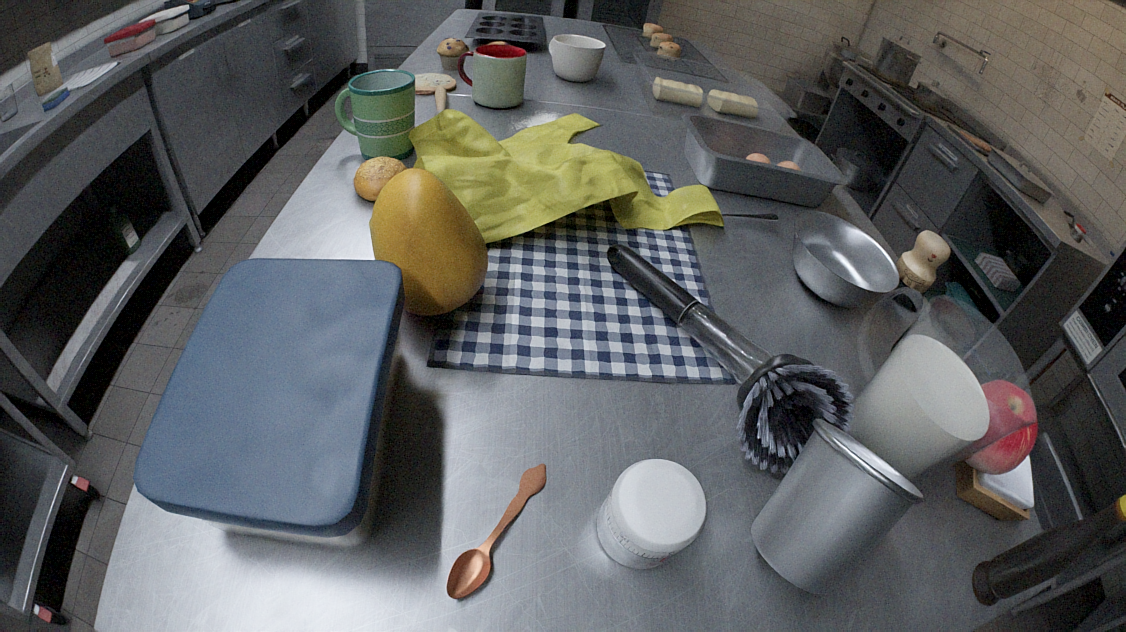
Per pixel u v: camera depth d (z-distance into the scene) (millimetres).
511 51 728
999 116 1736
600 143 694
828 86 2990
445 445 328
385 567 261
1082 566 866
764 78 3250
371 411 242
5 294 927
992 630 945
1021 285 1536
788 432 332
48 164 734
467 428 340
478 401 358
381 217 330
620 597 270
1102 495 1050
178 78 1245
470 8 2373
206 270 1571
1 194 573
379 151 560
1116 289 763
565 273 472
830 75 2689
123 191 1417
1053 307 1275
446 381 366
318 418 233
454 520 291
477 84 710
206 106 1472
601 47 871
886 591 278
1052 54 1263
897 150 2617
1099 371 820
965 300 1645
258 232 1763
